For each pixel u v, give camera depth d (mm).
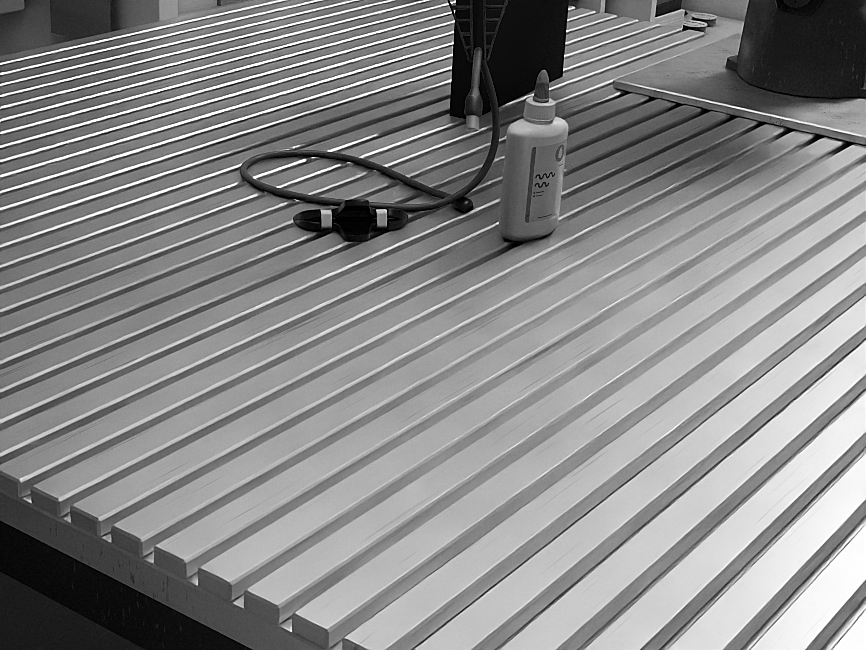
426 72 1716
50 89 1581
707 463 938
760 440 958
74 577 883
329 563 808
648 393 1011
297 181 1363
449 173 1400
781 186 1415
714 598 818
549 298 1147
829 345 1095
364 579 796
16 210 1258
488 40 1545
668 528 858
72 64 1673
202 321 1078
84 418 944
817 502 892
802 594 804
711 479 910
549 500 879
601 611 782
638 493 891
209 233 1237
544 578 806
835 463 938
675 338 1093
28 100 1544
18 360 1017
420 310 1115
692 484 928
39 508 866
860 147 1540
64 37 2186
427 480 892
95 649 1661
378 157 1432
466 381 1013
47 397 962
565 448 936
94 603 879
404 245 1240
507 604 782
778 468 952
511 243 1251
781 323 1127
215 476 884
